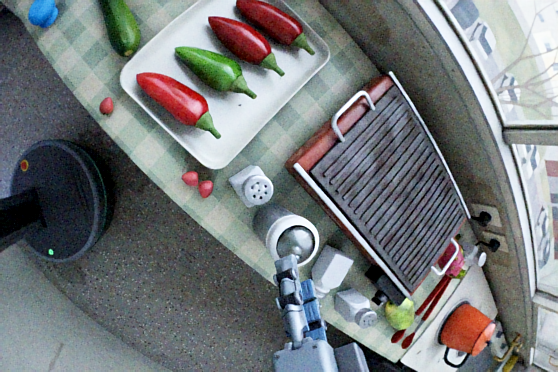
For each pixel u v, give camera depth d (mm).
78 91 332
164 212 1197
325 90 476
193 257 1264
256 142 446
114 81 354
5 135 821
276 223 363
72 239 829
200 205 427
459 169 565
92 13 315
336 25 470
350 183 419
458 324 657
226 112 421
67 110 967
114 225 1115
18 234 580
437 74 411
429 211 484
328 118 484
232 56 412
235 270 1343
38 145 739
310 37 446
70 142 866
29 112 875
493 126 419
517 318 831
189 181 395
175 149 404
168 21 369
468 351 602
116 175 1099
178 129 399
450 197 506
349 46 483
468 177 557
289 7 411
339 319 546
